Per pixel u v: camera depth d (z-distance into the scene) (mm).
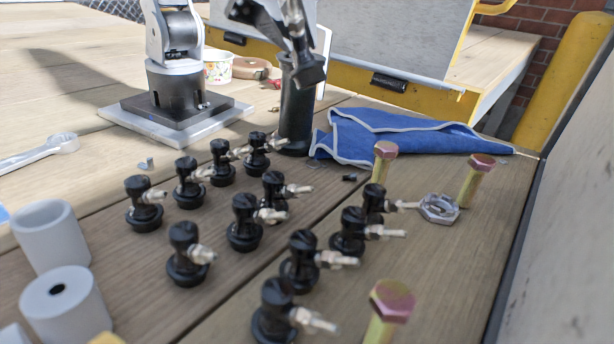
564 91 1667
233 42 1317
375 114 629
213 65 716
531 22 1924
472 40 1556
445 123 600
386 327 224
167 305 278
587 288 154
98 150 472
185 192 370
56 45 901
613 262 142
